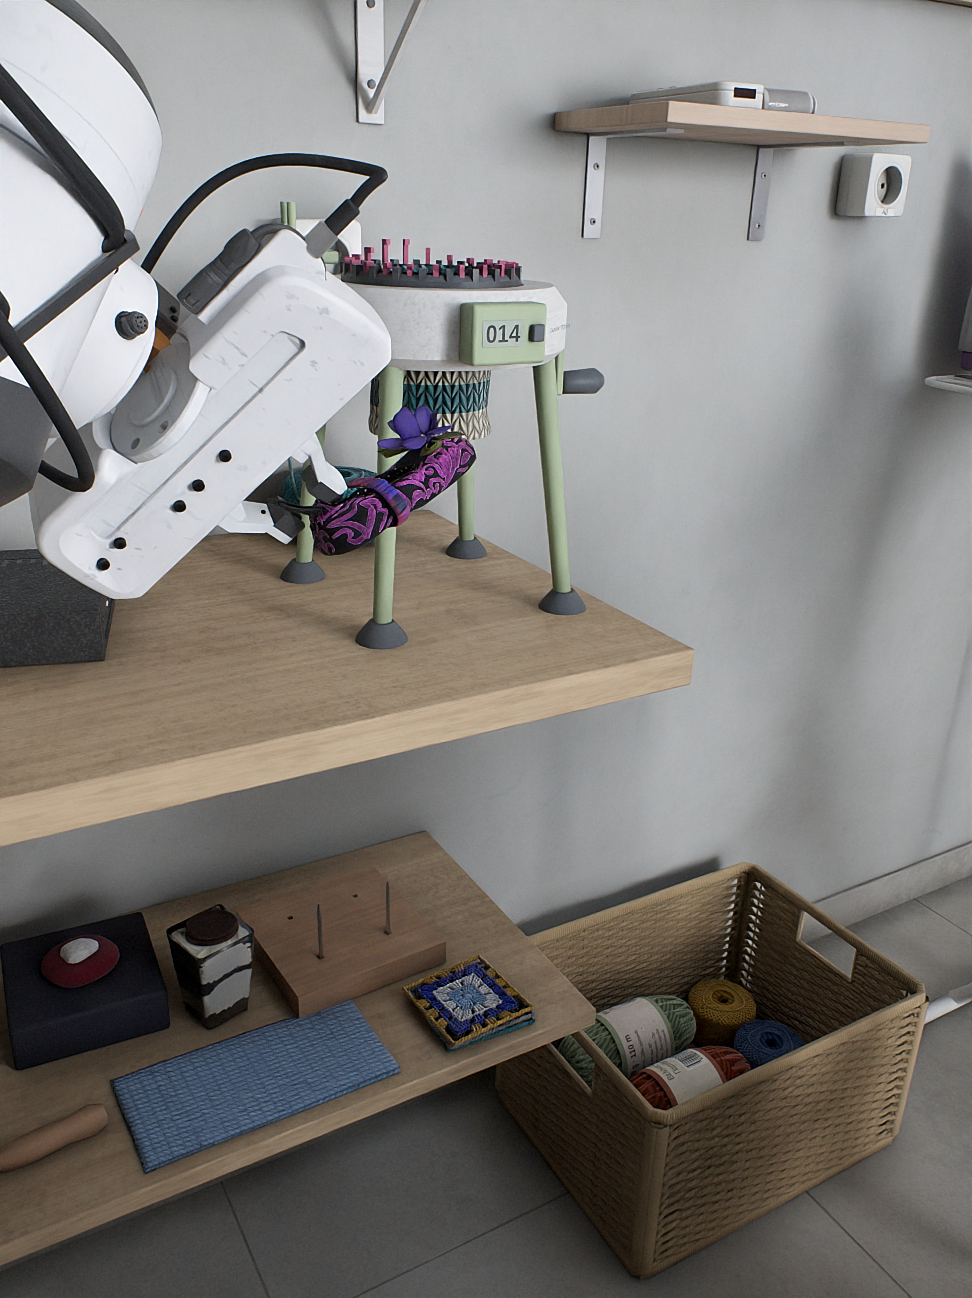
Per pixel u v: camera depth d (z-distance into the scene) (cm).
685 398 120.8
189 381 49.4
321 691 67.7
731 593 135.3
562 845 135.9
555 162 102.8
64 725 62.3
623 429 117.9
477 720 68.3
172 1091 85.8
